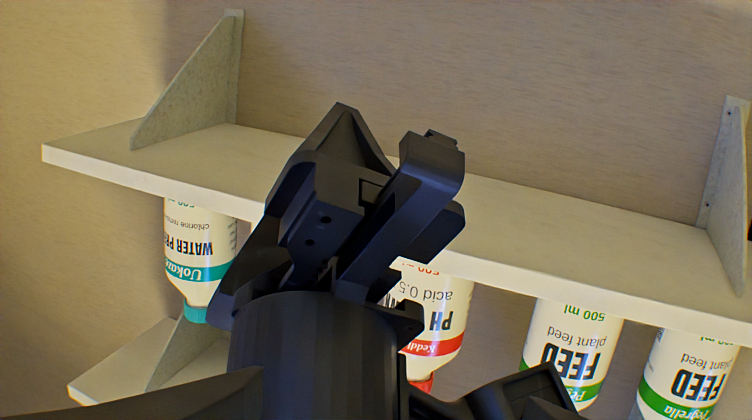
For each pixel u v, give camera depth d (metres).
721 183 0.488
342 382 0.168
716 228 0.476
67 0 0.702
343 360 0.173
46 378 0.955
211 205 0.454
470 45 0.552
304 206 0.173
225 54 0.624
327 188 0.171
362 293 0.188
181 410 0.063
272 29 0.615
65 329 0.885
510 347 0.624
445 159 0.154
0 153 0.833
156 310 0.788
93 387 0.608
